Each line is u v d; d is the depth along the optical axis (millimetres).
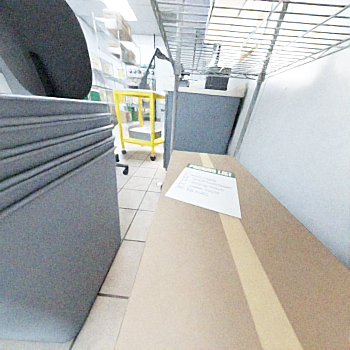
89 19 3631
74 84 675
